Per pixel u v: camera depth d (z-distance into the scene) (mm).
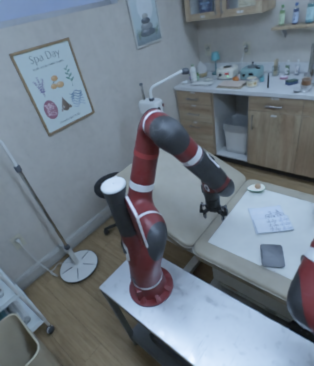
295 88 2200
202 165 915
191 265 1935
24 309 1754
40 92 1798
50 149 1977
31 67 1709
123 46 2223
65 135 2041
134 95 2473
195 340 971
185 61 2908
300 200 1447
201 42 2962
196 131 3040
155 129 829
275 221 1343
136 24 2255
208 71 3095
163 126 811
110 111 2310
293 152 2418
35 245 2103
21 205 1922
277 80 2435
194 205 1490
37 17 1729
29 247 2067
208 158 929
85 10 1885
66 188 2182
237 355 907
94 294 1970
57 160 2047
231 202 1538
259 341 930
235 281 1552
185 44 2828
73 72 1940
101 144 2336
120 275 1267
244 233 1333
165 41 2586
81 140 2165
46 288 2090
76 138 2123
